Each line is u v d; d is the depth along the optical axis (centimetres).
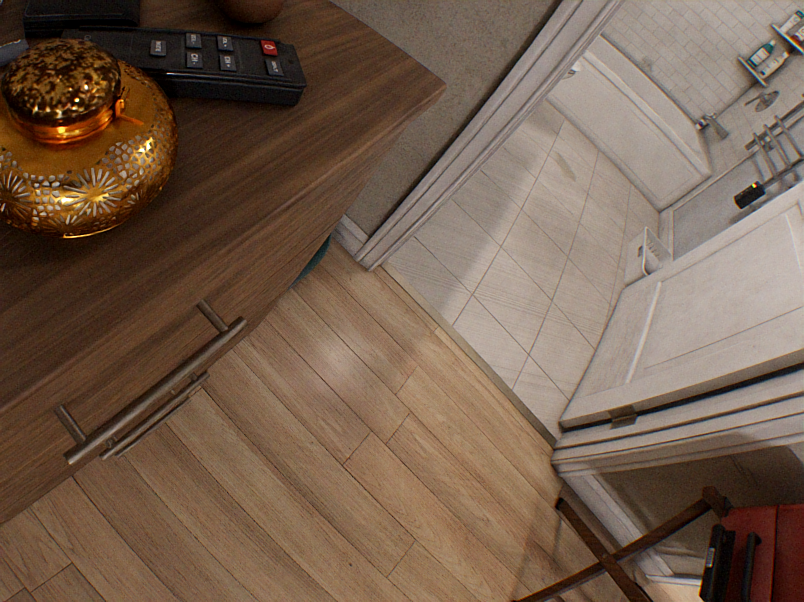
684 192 163.0
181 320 31.0
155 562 75.3
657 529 55.1
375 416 100.6
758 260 67.5
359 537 83.3
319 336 110.7
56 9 28.1
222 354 86.0
